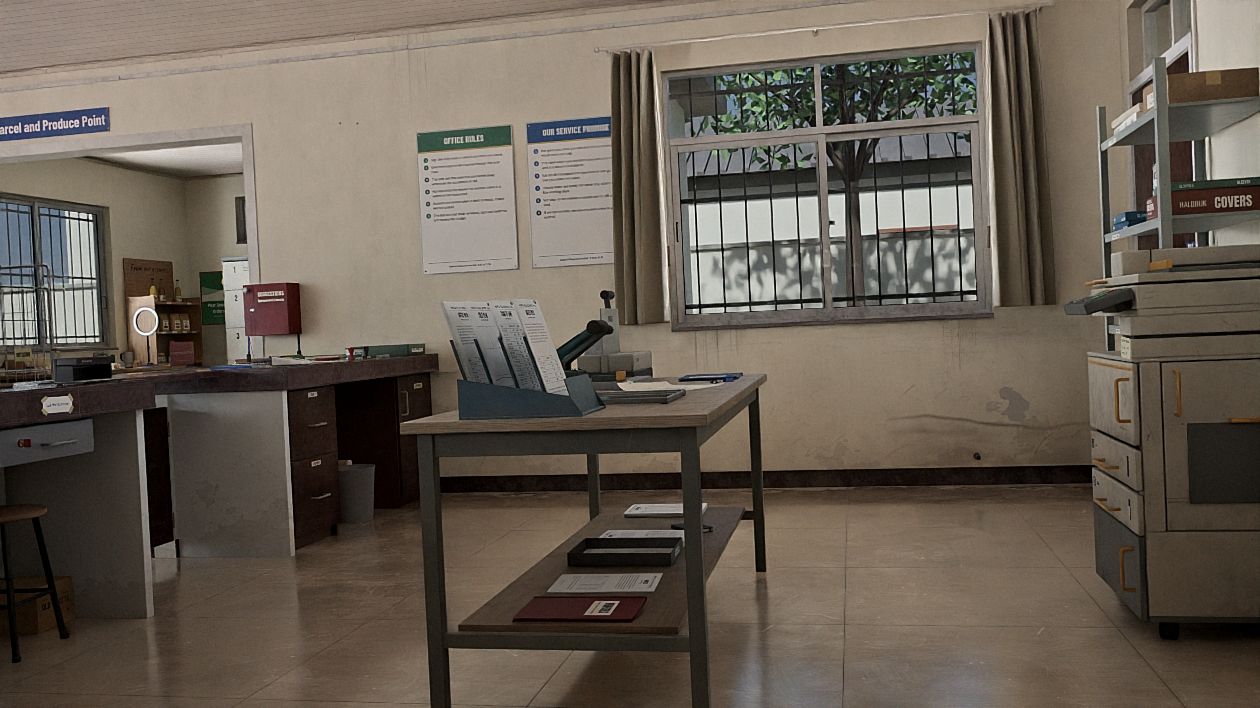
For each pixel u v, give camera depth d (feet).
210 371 16.034
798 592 12.679
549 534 17.007
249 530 16.327
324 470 17.329
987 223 19.909
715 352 20.827
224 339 39.695
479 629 8.808
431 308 21.998
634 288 20.737
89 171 34.845
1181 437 10.038
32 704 9.919
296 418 16.531
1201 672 9.314
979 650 10.201
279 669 10.631
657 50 20.902
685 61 20.796
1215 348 9.959
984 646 10.315
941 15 19.417
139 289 36.868
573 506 19.587
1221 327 9.944
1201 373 9.989
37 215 32.910
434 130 21.883
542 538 16.706
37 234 32.877
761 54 20.495
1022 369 19.680
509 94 21.538
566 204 21.327
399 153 22.051
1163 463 10.079
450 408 21.972
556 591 9.764
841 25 19.780
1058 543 14.650
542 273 21.496
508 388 8.604
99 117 23.422
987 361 19.801
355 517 18.882
